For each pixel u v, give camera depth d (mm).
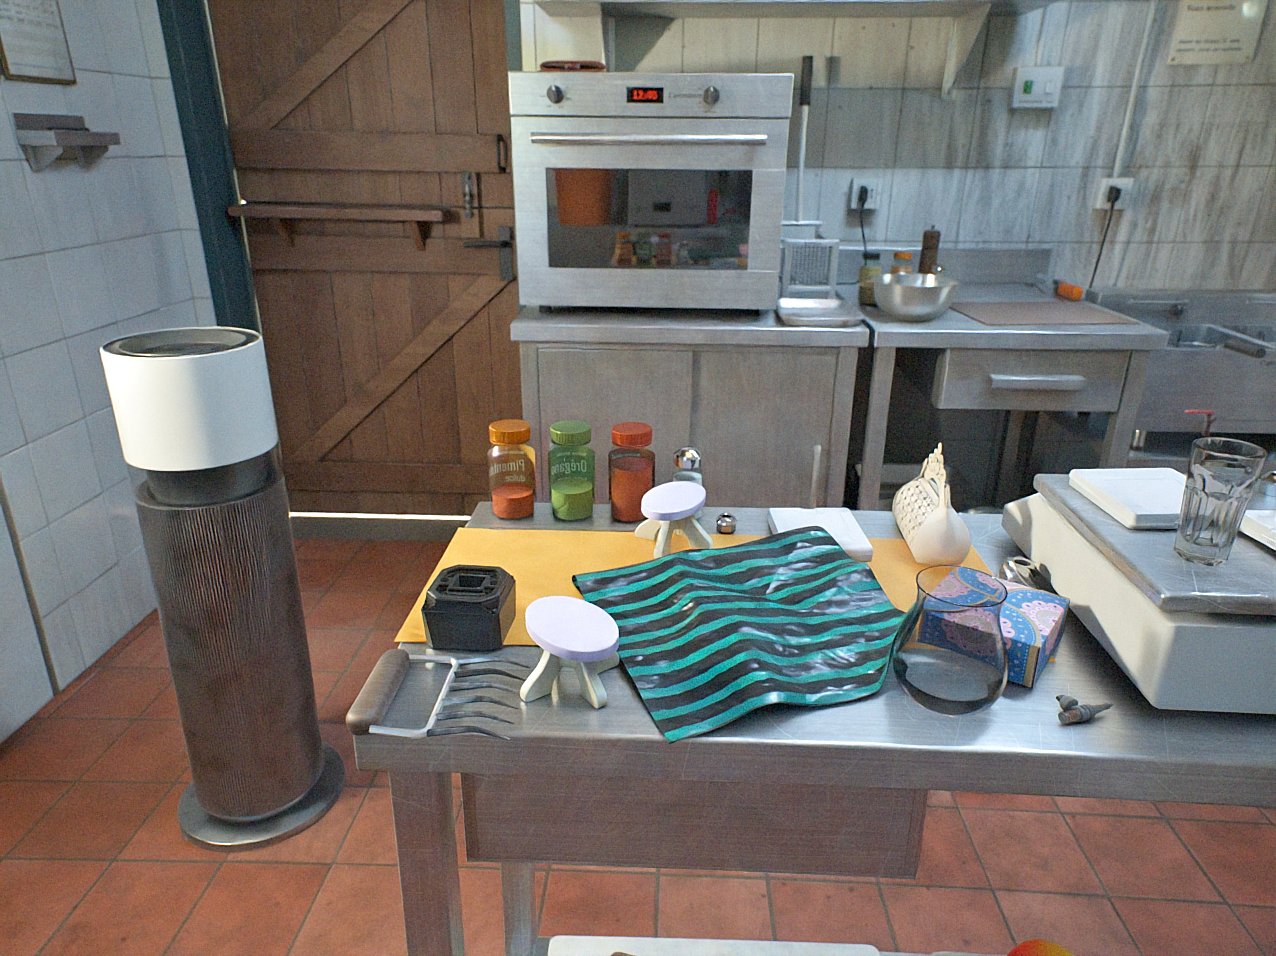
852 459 2801
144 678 2218
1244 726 672
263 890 1607
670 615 796
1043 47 2338
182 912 1565
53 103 2106
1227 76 2374
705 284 1979
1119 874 1664
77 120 2175
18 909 1576
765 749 647
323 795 1800
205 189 2577
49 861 1675
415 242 2742
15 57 1971
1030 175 2476
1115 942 1527
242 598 1558
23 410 2021
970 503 2840
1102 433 2281
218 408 1441
